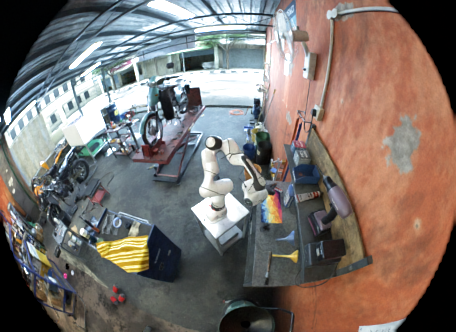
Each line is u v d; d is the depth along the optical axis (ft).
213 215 3.917
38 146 5.163
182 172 8.711
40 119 4.735
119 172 9.120
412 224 0.413
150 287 4.120
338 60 1.518
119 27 3.862
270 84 9.539
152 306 3.483
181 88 8.186
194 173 8.853
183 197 7.581
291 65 4.218
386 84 0.694
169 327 2.882
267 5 4.170
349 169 1.660
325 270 1.366
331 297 1.215
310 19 1.837
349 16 0.659
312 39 2.171
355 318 0.507
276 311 3.052
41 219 4.365
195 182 8.331
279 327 2.286
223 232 3.794
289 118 5.051
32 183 3.585
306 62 2.529
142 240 3.087
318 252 1.349
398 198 0.685
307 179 2.419
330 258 1.219
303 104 3.551
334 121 2.062
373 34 0.476
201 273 4.817
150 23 5.402
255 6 4.525
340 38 1.196
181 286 4.349
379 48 0.529
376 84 0.865
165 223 6.445
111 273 4.142
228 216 4.153
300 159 2.675
